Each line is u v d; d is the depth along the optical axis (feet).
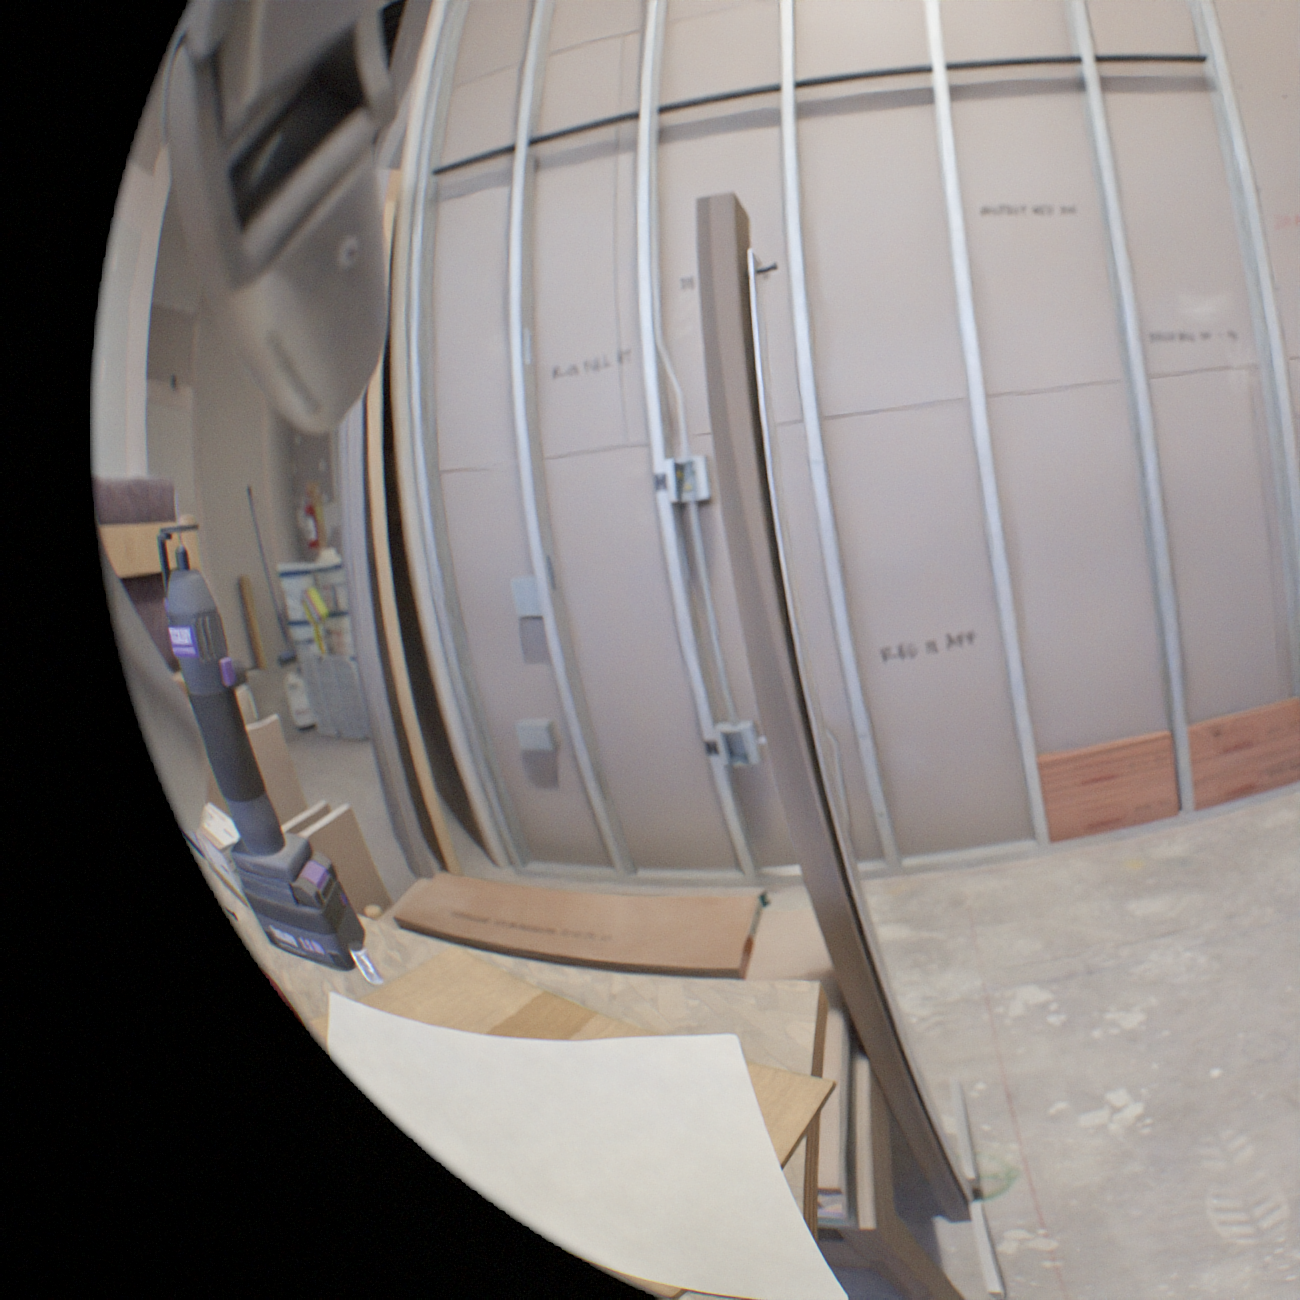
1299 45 7.215
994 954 4.960
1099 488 7.066
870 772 6.350
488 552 6.122
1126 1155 2.664
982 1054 3.738
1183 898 5.449
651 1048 0.866
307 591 9.810
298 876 0.750
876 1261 1.215
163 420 8.676
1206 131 7.373
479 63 6.190
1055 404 7.033
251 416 13.689
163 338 8.594
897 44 6.929
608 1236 0.323
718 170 6.629
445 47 5.836
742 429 2.235
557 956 2.330
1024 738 6.572
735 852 6.384
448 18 5.832
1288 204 7.094
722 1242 0.419
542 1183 0.385
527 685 6.124
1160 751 6.847
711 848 6.346
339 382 0.190
